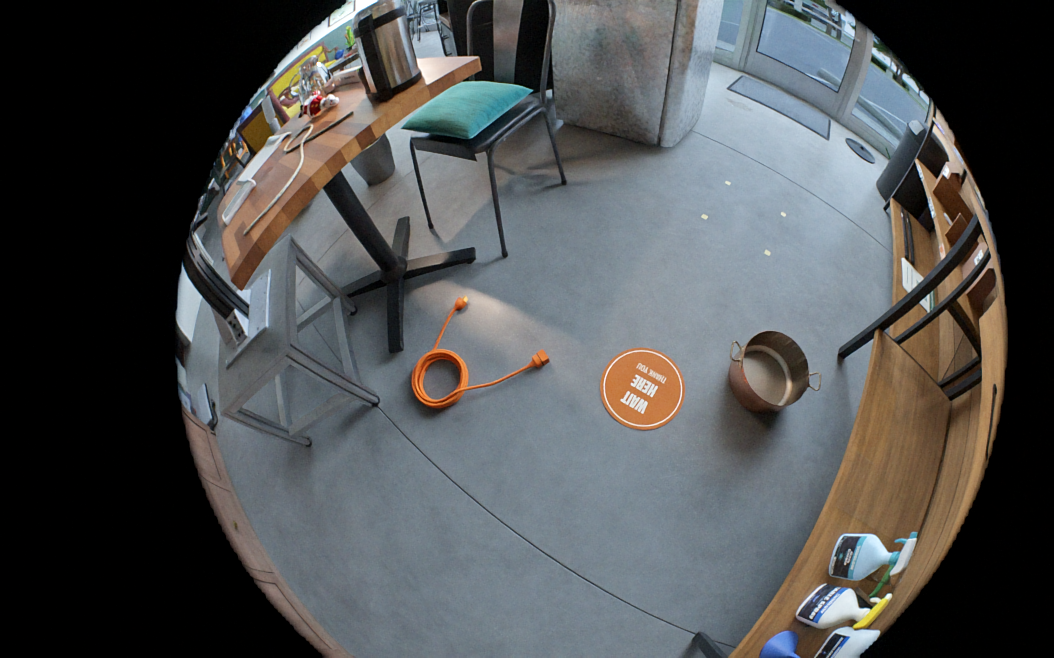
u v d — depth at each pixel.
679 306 1.150
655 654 0.684
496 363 1.064
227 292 0.497
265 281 0.641
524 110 0.938
